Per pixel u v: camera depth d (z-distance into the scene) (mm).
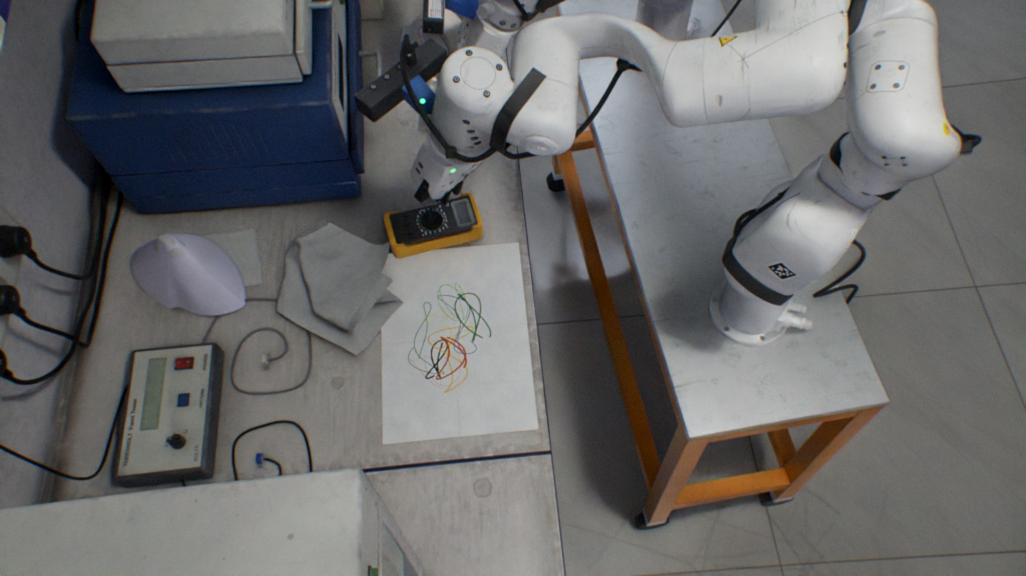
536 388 1204
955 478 1945
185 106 1153
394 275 1292
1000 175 2305
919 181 2303
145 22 1085
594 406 2034
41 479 1155
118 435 1189
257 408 1201
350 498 696
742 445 1984
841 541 1886
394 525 867
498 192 1358
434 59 1042
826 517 1909
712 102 853
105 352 1245
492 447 1167
